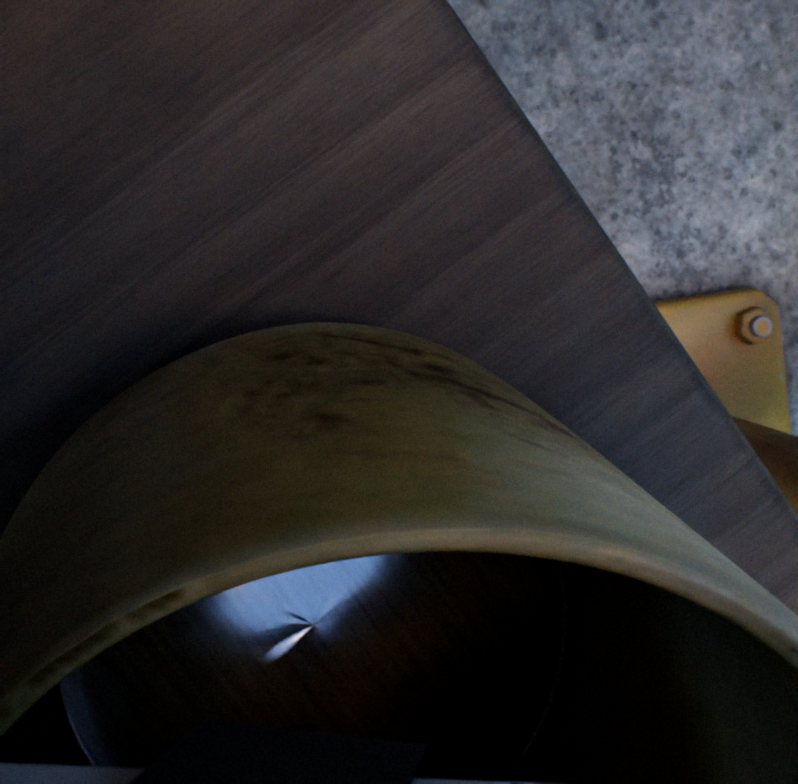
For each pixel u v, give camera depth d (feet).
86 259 0.683
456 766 0.670
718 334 3.875
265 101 0.686
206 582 0.274
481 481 0.312
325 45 0.687
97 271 0.684
